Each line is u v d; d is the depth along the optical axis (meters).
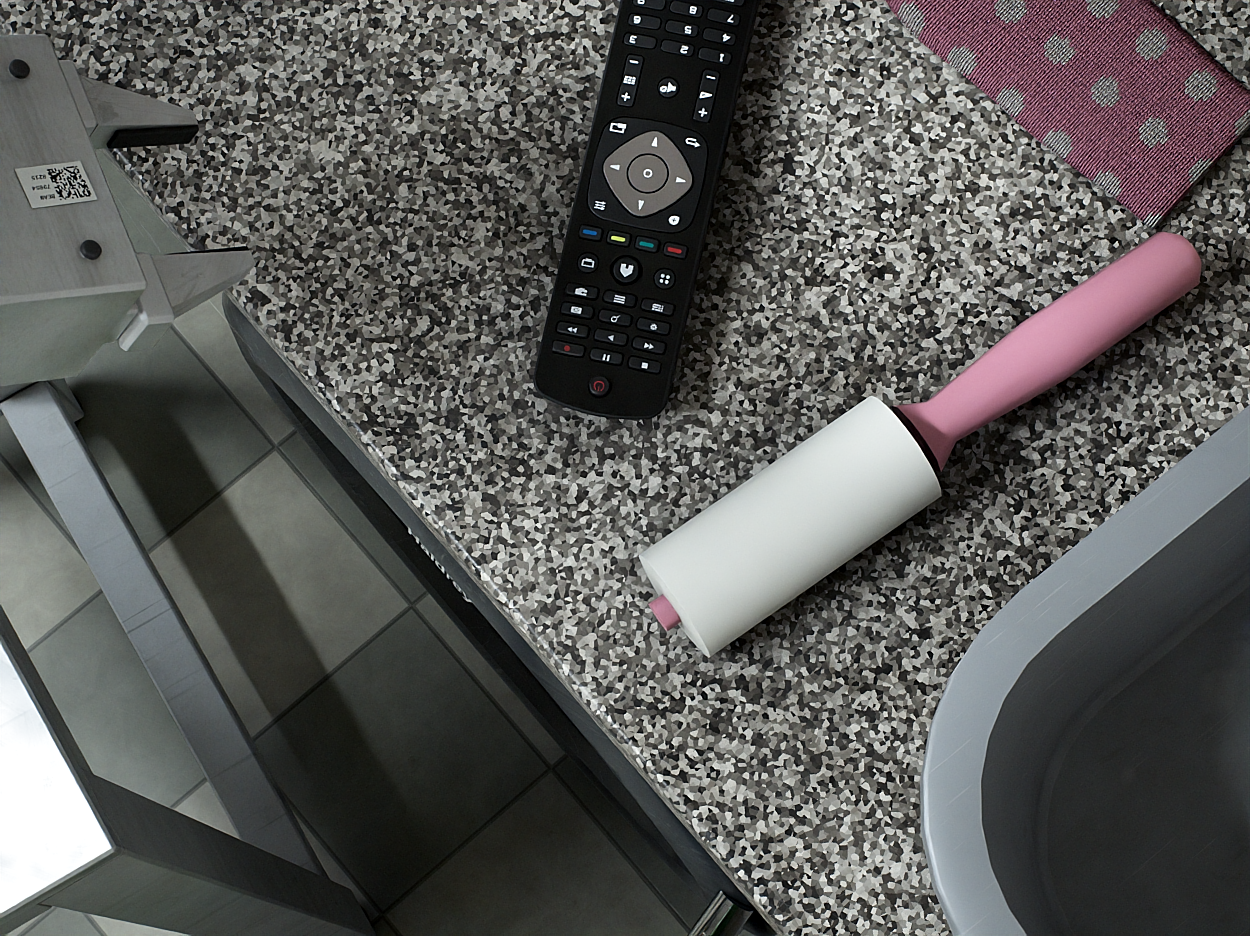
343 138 0.989
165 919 1.205
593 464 0.961
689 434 0.963
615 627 0.948
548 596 0.951
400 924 1.817
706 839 0.933
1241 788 0.929
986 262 0.975
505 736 1.843
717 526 0.914
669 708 0.942
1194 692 0.936
